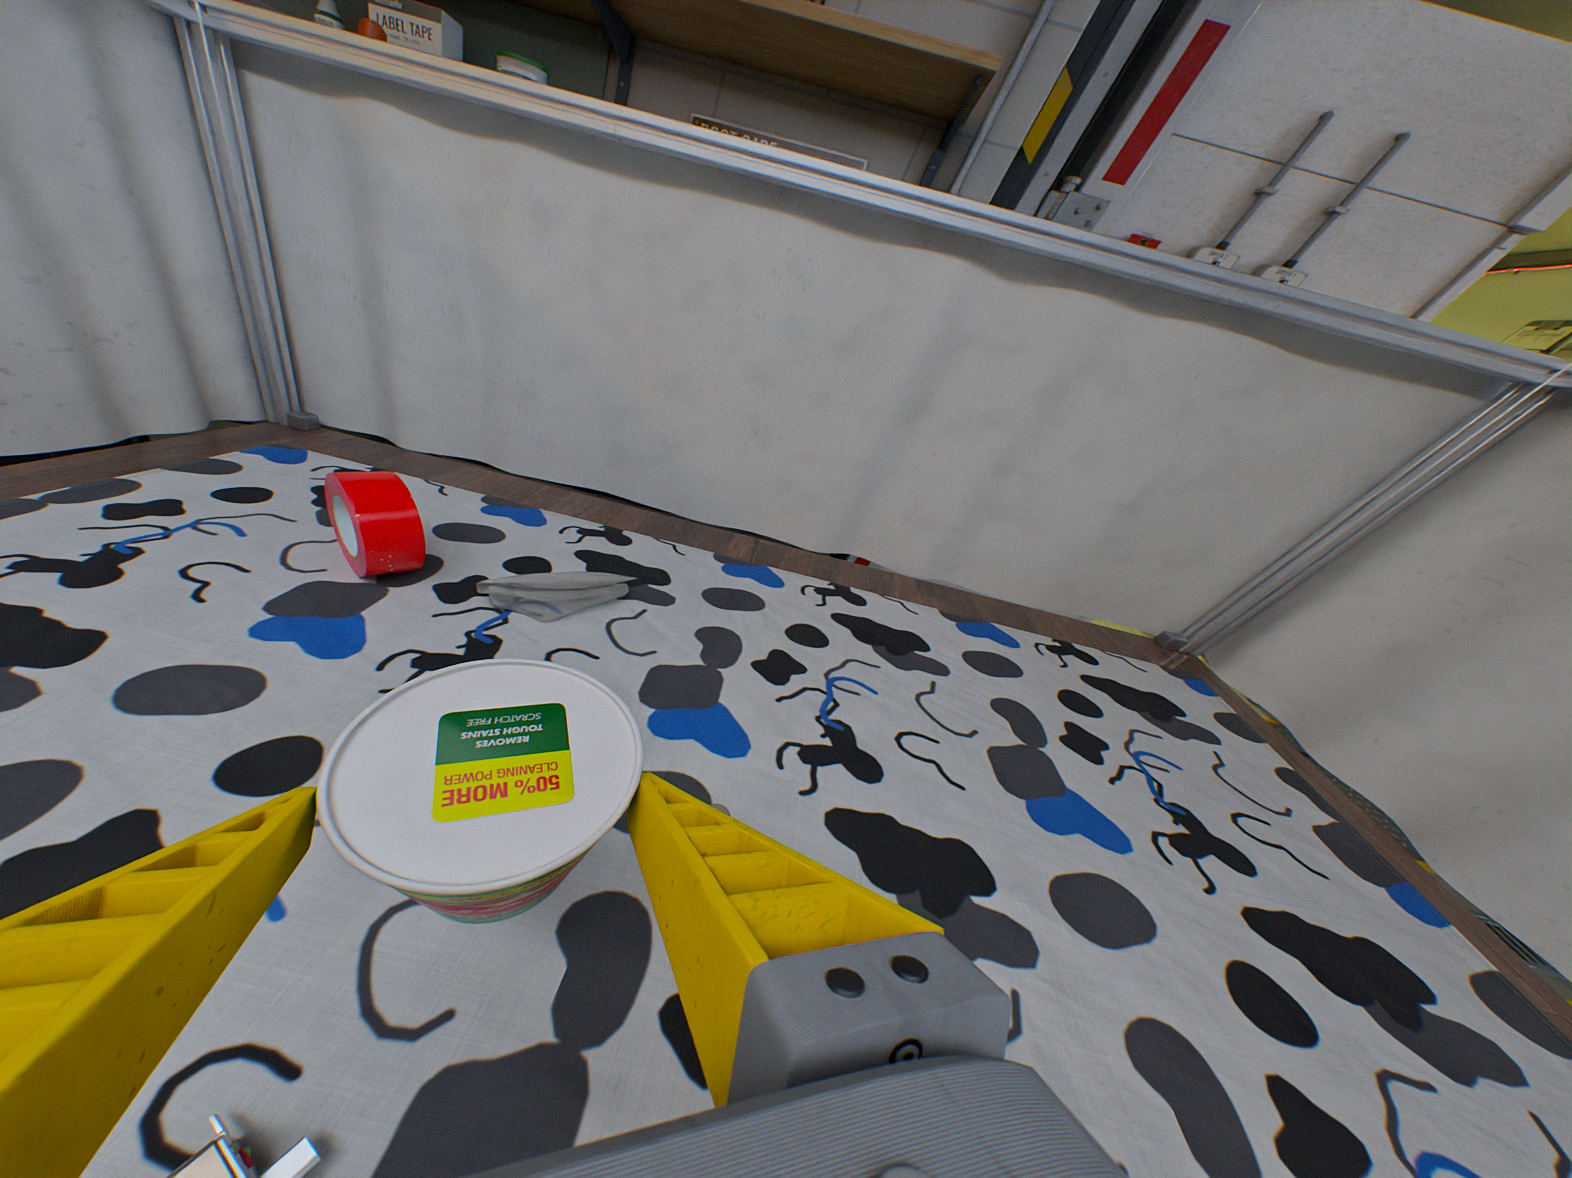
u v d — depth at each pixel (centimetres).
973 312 64.9
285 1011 24.6
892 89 96.6
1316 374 63.9
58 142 51.8
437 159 62.5
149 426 69.7
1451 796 55.0
